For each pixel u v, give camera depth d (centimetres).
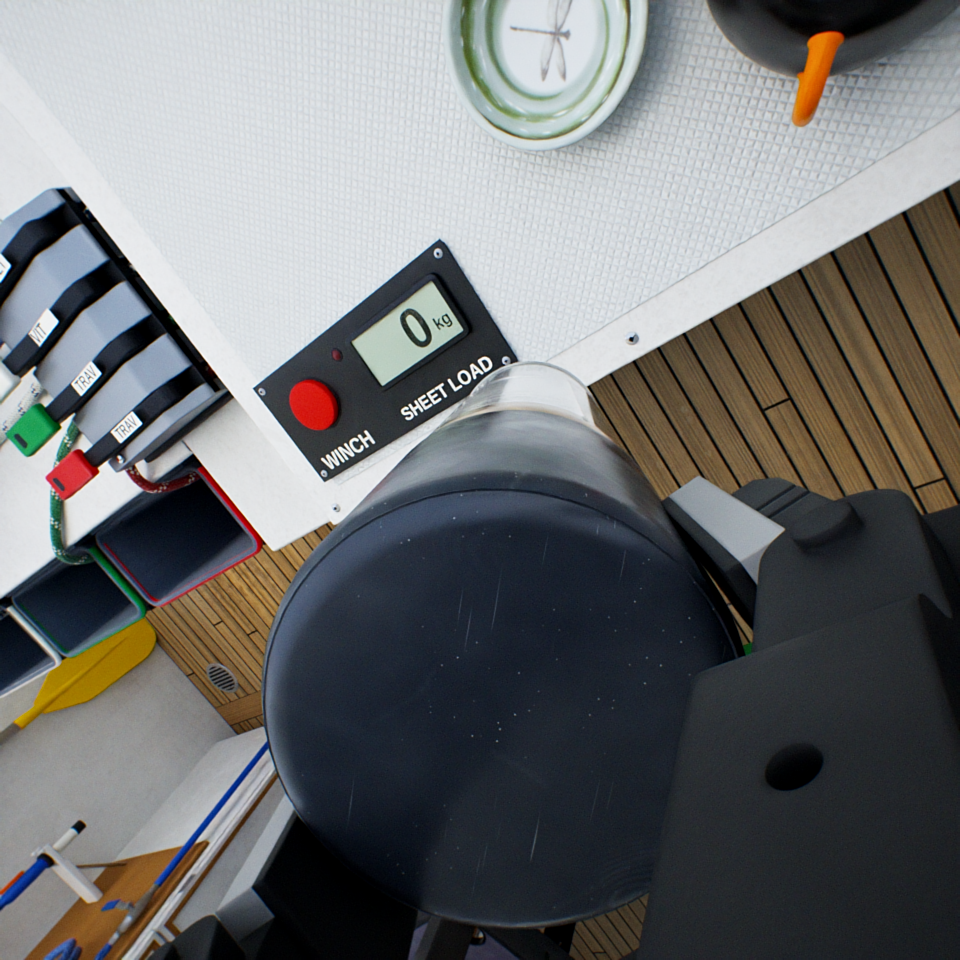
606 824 7.5
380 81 36.3
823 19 24.4
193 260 45.9
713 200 33.5
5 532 77.5
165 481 69.5
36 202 48.1
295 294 44.3
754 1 25.0
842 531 5.1
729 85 31.1
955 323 105.1
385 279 41.6
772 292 111.7
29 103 44.8
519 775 7.4
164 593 81.7
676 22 30.8
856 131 30.4
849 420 116.8
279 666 7.4
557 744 7.3
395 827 7.7
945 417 111.5
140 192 44.8
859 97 29.9
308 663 7.3
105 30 40.6
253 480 60.1
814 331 112.2
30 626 93.5
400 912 8.6
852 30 24.7
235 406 56.7
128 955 144.6
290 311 45.1
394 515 7.0
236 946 6.7
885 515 5.0
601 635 7.0
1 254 49.3
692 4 30.3
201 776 207.5
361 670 7.3
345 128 38.2
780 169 31.9
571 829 7.5
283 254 43.3
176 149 42.5
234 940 6.8
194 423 57.4
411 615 7.1
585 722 7.2
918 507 119.6
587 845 7.6
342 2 35.3
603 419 16.4
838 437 118.7
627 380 126.9
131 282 49.9
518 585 6.9
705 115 32.0
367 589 7.1
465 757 7.4
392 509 7.0
